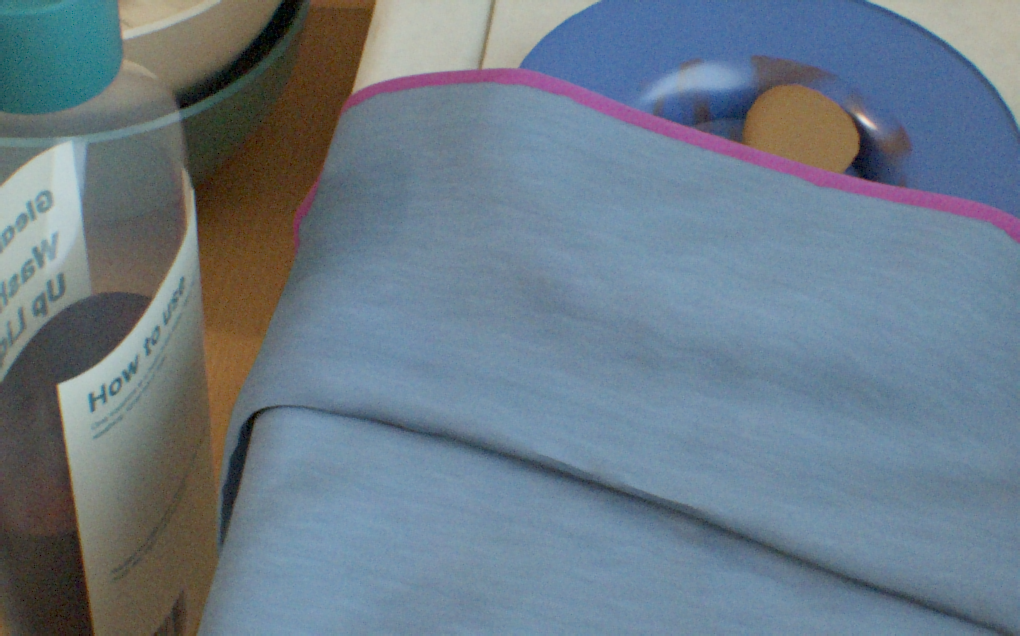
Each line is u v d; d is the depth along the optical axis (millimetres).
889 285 417
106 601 503
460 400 410
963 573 386
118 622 511
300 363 422
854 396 411
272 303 678
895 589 389
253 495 404
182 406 505
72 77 423
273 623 382
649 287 415
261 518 398
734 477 399
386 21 506
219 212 706
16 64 418
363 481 405
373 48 500
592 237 423
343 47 768
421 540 397
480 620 385
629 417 410
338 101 747
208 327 669
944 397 413
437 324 428
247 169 721
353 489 404
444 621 384
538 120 447
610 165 439
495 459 411
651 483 399
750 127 459
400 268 437
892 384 411
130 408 473
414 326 430
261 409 424
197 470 529
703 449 404
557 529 400
